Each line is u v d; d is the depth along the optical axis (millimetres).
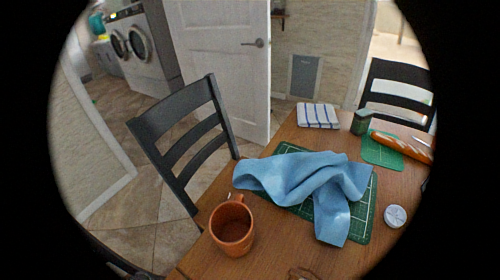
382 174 435
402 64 679
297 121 663
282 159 511
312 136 588
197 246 346
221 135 808
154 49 1960
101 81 3895
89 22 3409
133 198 1285
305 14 1596
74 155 1009
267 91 1244
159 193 1312
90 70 3931
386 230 319
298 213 383
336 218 331
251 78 1269
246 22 1045
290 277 265
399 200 366
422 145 489
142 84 2670
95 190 1183
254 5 950
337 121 620
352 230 335
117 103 2732
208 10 1136
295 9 1620
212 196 767
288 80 2094
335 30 1529
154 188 1353
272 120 1946
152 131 521
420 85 661
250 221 323
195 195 1279
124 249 968
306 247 325
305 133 603
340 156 402
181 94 611
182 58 1615
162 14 1872
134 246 988
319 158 422
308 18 1603
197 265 316
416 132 541
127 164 1364
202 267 312
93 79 4058
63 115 900
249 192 443
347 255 299
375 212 358
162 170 551
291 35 1792
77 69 3651
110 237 1028
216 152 1623
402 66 682
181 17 1299
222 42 1223
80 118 999
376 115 831
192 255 332
